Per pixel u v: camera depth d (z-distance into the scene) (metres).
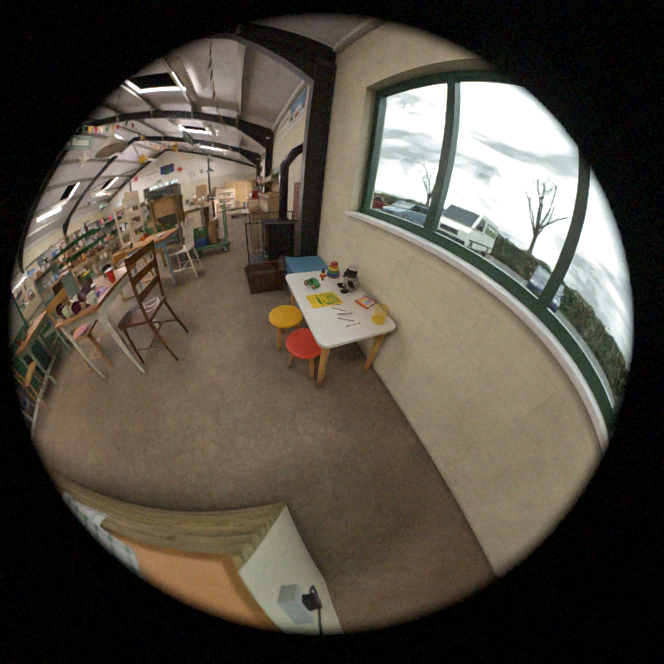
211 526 0.236
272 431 0.943
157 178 6.114
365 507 0.625
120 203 5.438
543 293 0.306
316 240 1.903
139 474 0.474
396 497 0.656
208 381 1.125
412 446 0.899
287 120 1.900
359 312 1.068
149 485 0.456
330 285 1.280
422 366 0.887
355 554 0.394
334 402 1.133
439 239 0.712
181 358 1.225
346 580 0.246
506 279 0.451
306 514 0.590
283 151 2.470
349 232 1.296
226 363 1.267
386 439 0.945
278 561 0.156
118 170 3.069
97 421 0.548
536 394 0.299
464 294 0.593
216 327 1.541
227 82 0.823
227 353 1.339
